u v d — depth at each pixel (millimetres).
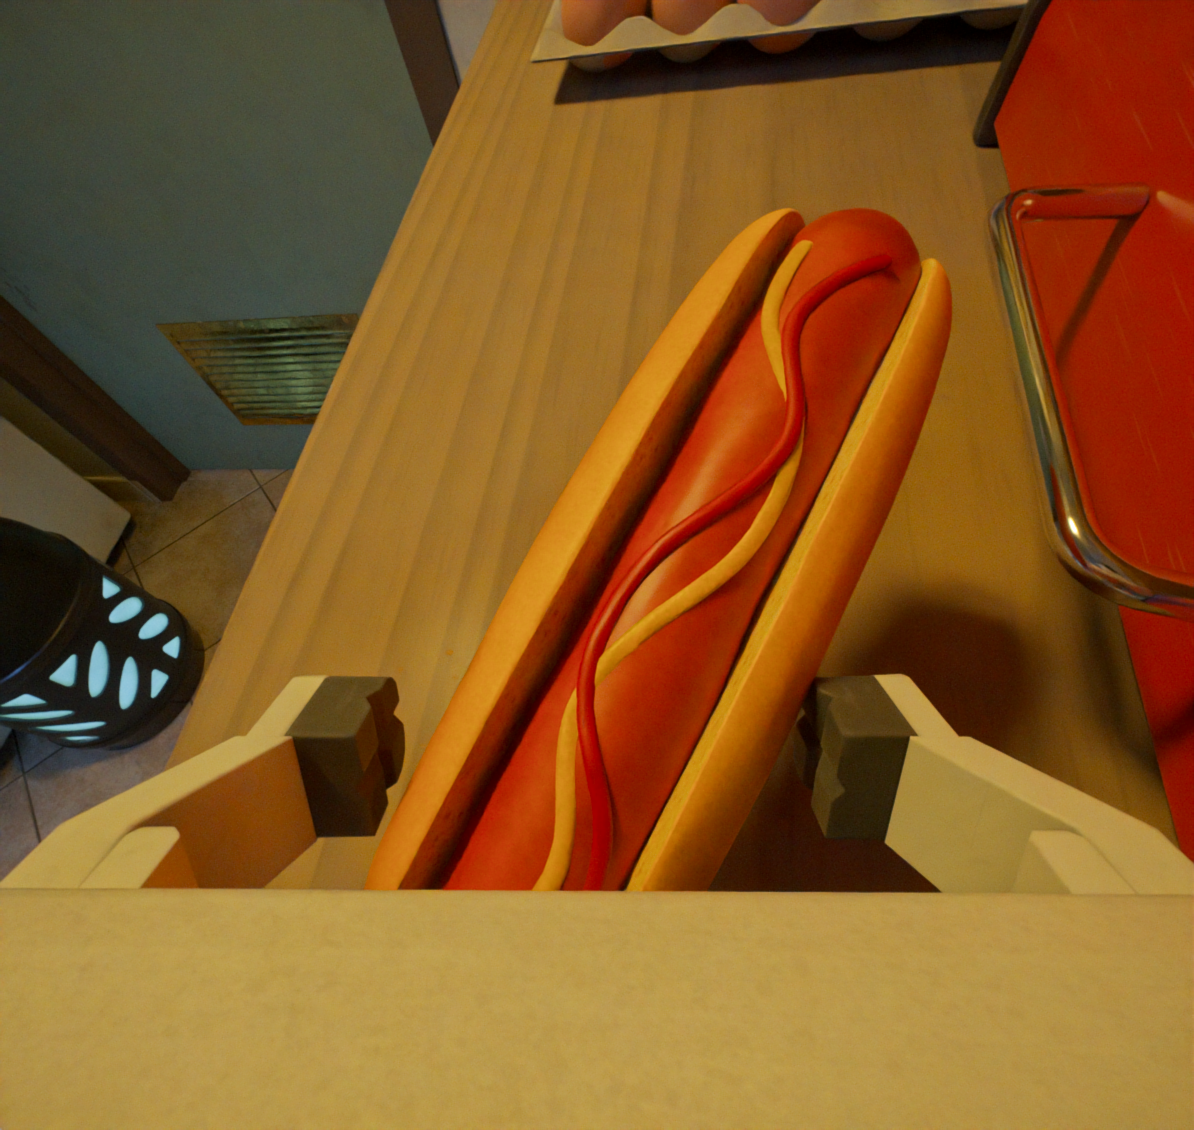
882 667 164
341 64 758
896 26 295
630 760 84
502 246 281
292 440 1409
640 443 96
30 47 784
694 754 88
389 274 284
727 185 277
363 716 87
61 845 65
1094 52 192
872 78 301
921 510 184
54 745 1247
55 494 1297
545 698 91
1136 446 152
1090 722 150
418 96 695
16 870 62
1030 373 133
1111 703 151
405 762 172
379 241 956
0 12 755
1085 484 118
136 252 1028
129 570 1444
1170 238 151
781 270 105
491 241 284
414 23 638
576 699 86
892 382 96
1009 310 143
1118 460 158
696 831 82
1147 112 166
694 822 82
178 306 1115
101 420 1347
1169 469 141
